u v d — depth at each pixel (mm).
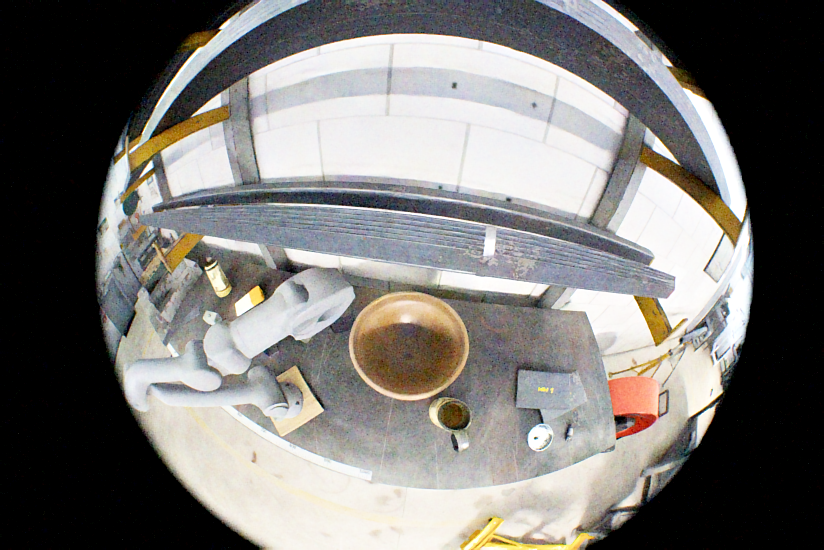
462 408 388
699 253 399
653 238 483
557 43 82
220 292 542
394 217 234
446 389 469
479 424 396
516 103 347
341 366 484
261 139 433
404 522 453
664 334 189
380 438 355
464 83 335
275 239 250
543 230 343
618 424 499
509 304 849
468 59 289
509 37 110
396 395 345
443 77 331
